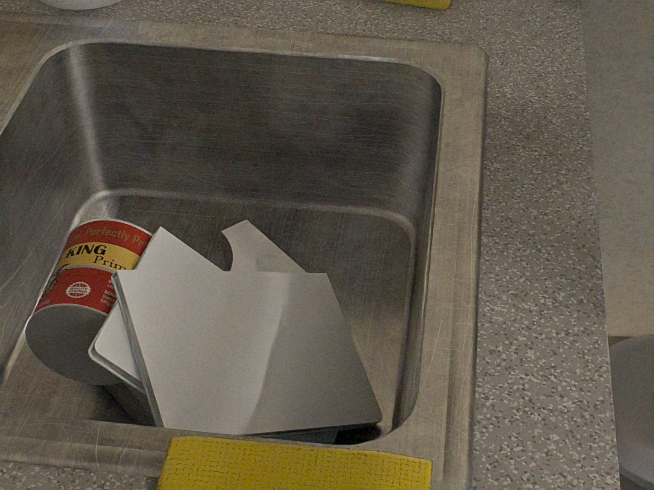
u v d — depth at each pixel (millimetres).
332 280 1099
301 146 1145
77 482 706
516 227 893
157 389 842
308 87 1104
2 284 999
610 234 1479
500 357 788
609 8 1277
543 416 748
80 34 1108
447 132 986
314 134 1134
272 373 915
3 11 1139
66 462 714
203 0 1165
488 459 721
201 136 1152
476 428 740
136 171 1188
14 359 1018
